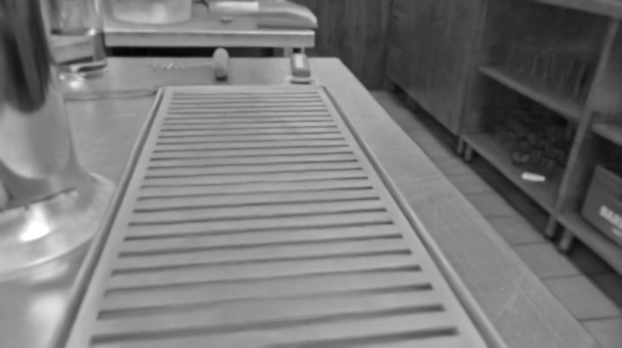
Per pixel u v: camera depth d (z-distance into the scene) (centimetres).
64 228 26.5
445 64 253.8
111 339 20.7
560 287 158.2
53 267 25.4
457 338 18.4
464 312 19.7
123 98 51.8
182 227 24.6
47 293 23.6
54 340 17.2
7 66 22.8
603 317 146.2
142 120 45.9
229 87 47.3
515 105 241.1
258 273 21.5
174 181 29.2
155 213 25.7
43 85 24.8
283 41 93.9
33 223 25.5
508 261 27.6
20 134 24.2
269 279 24.8
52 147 26.0
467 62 230.1
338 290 20.7
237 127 37.9
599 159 164.4
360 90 58.3
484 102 237.2
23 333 21.2
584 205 167.6
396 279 21.5
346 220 25.9
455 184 223.8
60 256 25.6
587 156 162.9
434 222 31.2
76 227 26.9
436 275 21.9
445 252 28.1
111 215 25.5
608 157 164.7
